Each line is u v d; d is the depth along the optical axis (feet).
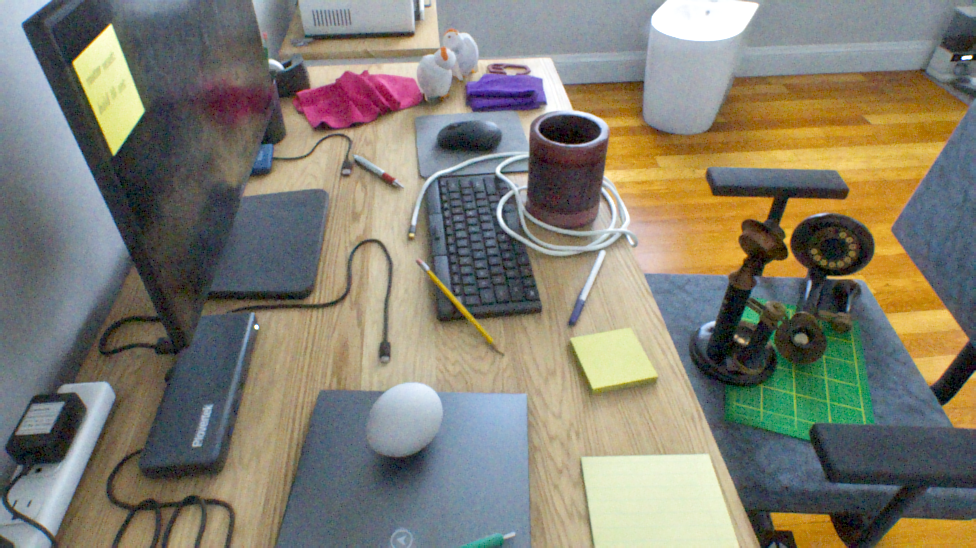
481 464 1.961
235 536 1.858
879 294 6.182
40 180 2.361
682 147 8.333
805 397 3.305
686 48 7.662
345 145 3.586
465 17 9.042
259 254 2.776
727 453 3.061
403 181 3.304
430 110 3.912
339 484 1.910
